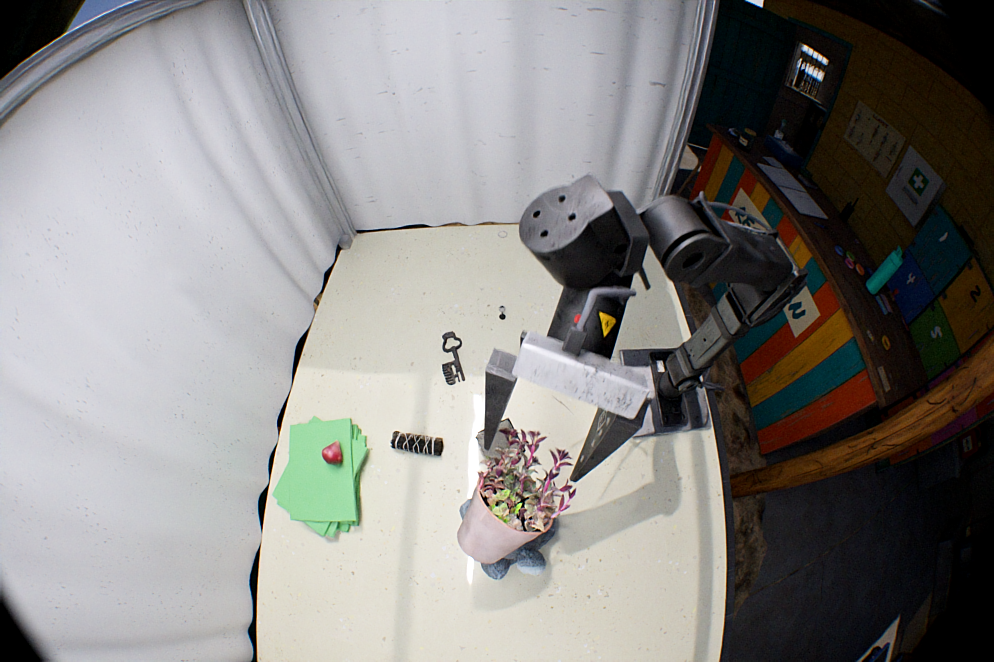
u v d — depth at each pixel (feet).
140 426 0.979
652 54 1.711
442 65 1.992
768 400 3.860
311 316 2.867
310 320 2.855
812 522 2.832
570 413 2.204
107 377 0.815
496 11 1.598
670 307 2.622
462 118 2.396
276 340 2.409
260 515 2.990
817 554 2.412
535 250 0.697
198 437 1.428
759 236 0.901
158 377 1.155
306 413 2.344
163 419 1.171
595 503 1.824
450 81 2.103
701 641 1.051
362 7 1.539
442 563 1.682
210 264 1.651
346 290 3.054
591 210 0.637
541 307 2.741
